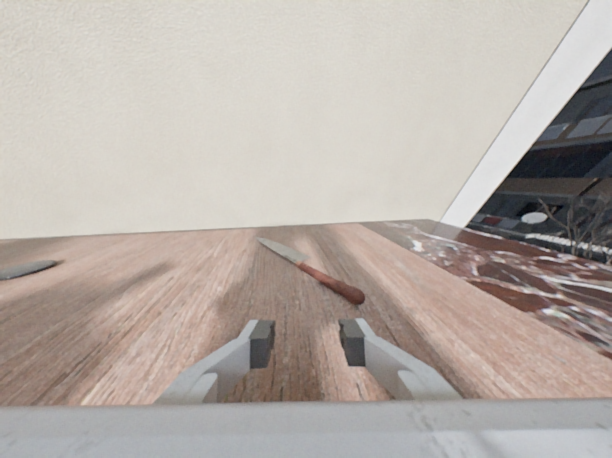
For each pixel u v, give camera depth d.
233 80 0.367
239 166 0.484
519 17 0.393
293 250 0.315
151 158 0.430
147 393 0.106
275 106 0.411
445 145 0.570
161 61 0.330
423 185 0.665
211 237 0.392
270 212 0.606
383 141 0.519
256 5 0.309
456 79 0.450
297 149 0.485
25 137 0.361
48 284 0.214
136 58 0.321
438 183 0.673
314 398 0.104
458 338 0.145
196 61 0.339
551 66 0.475
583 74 0.507
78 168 0.413
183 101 0.373
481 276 0.240
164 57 0.327
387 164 0.573
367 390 0.108
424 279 0.231
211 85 0.365
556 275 0.245
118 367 0.120
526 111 0.549
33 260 0.276
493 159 0.650
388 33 0.367
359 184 0.603
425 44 0.391
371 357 0.060
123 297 0.191
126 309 0.174
